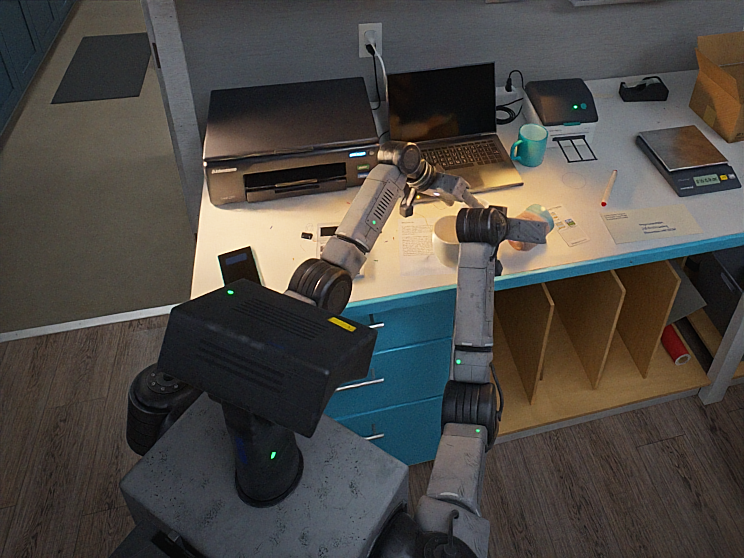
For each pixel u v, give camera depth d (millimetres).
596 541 1778
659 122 1989
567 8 2019
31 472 1846
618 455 1983
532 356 1921
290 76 1886
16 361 2133
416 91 1765
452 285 1407
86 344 2200
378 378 1535
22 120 3237
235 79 1844
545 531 1792
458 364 1074
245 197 1571
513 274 1443
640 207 1656
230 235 1493
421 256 1472
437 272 1434
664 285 1907
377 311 1374
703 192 1704
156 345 2212
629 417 2089
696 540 1795
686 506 1869
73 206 2750
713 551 1774
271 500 735
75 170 2944
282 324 683
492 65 1816
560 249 1515
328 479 758
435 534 766
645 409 2116
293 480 749
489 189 1666
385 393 1626
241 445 673
